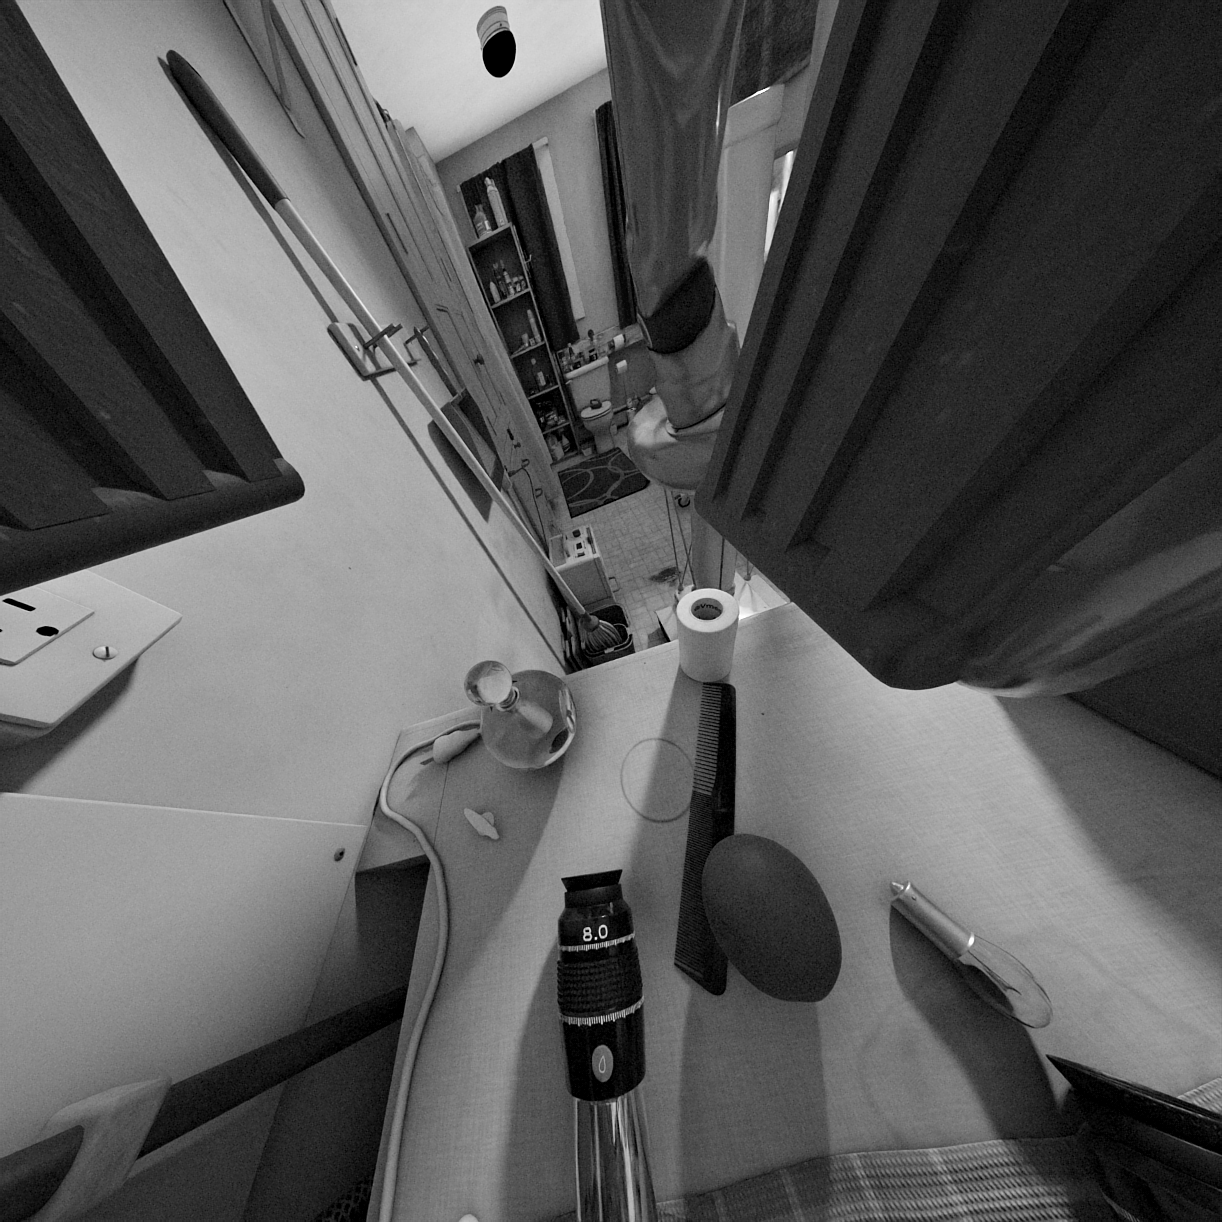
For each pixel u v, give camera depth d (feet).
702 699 0.777
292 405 1.040
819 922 0.390
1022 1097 0.351
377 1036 0.701
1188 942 0.380
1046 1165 0.322
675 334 1.312
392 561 1.275
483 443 2.769
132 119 0.833
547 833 0.685
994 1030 0.381
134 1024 0.410
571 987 0.426
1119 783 0.479
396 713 1.045
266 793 0.651
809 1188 0.352
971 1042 0.381
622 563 6.126
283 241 1.261
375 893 0.796
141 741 0.517
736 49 0.595
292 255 1.287
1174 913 0.395
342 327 1.387
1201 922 0.385
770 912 0.397
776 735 0.671
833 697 0.686
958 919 0.443
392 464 1.504
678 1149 0.394
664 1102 0.419
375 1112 0.655
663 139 0.655
